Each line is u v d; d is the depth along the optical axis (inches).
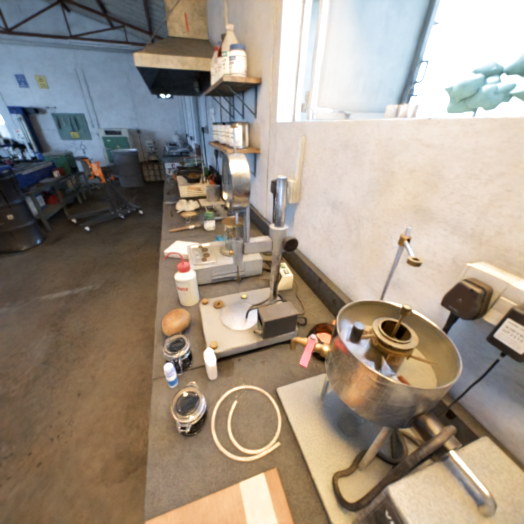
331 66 39.01
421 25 40.53
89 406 52.61
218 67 52.42
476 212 15.30
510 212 13.71
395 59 41.96
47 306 81.38
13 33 174.63
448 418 18.05
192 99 163.25
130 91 239.94
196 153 109.46
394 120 19.85
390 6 37.48
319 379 22.64
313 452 17.58
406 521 9.90
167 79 111.39
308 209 35.54
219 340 25.44
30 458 44.38
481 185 14.83
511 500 10.40
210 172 116.73
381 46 40.06
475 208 15.32
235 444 18.48
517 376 14.56
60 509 38.52
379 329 13.30
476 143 14.75
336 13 35.52
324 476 16.38
